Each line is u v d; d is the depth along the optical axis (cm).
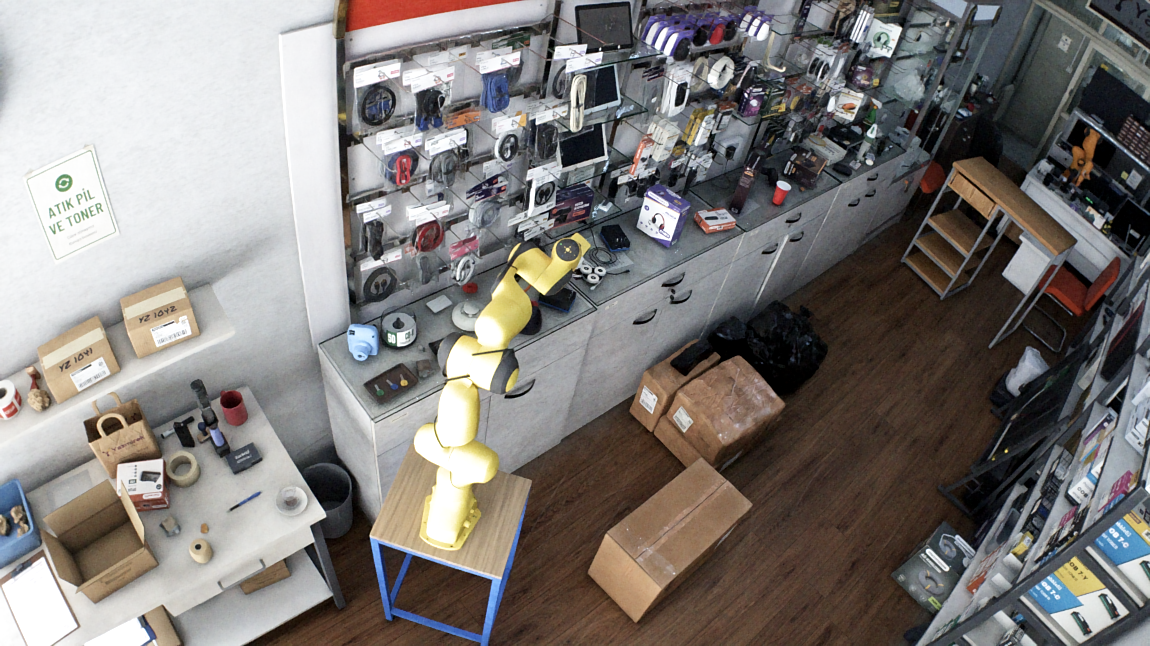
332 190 200.0
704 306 352.1
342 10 157.0
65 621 152.1
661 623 282.5
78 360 151.2
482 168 239.2
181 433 198.7
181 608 179.4
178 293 171.0
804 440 367.0
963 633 207.0
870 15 322.1
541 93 229.0
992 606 193.3
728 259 332.6
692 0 245.2
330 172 194.9
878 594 304.4
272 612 236.4
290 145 178.7
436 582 280.1
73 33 114.2
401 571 267.5
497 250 276.9
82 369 151.4
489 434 278.2
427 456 189.5
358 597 268.5
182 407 212.9
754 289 389.0
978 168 442.9
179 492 193.1
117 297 168.5
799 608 295.2
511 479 227.1
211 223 178.2
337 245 216.1
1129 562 150.1
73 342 154.5
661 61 261.5
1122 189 588.6
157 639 212.0
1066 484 220.8
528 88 224.1
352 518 289.5
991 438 390.4
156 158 152.6
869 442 373.0
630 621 281.3
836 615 294.3
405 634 261.2
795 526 327.1
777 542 319.3
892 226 543.8
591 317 271.1
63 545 161.3
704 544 266.9
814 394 392.6
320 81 171.6
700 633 281.3
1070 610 171.6
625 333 306.5
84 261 153.5
